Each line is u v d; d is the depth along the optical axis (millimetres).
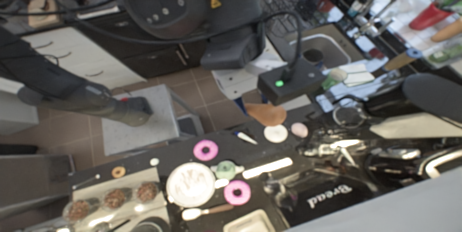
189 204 572
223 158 642
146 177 621
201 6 173
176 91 1780
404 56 675
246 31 195
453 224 119
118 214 578
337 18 908
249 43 196
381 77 759
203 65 206
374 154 613
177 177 610
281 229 550
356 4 828
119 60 1413
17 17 982
